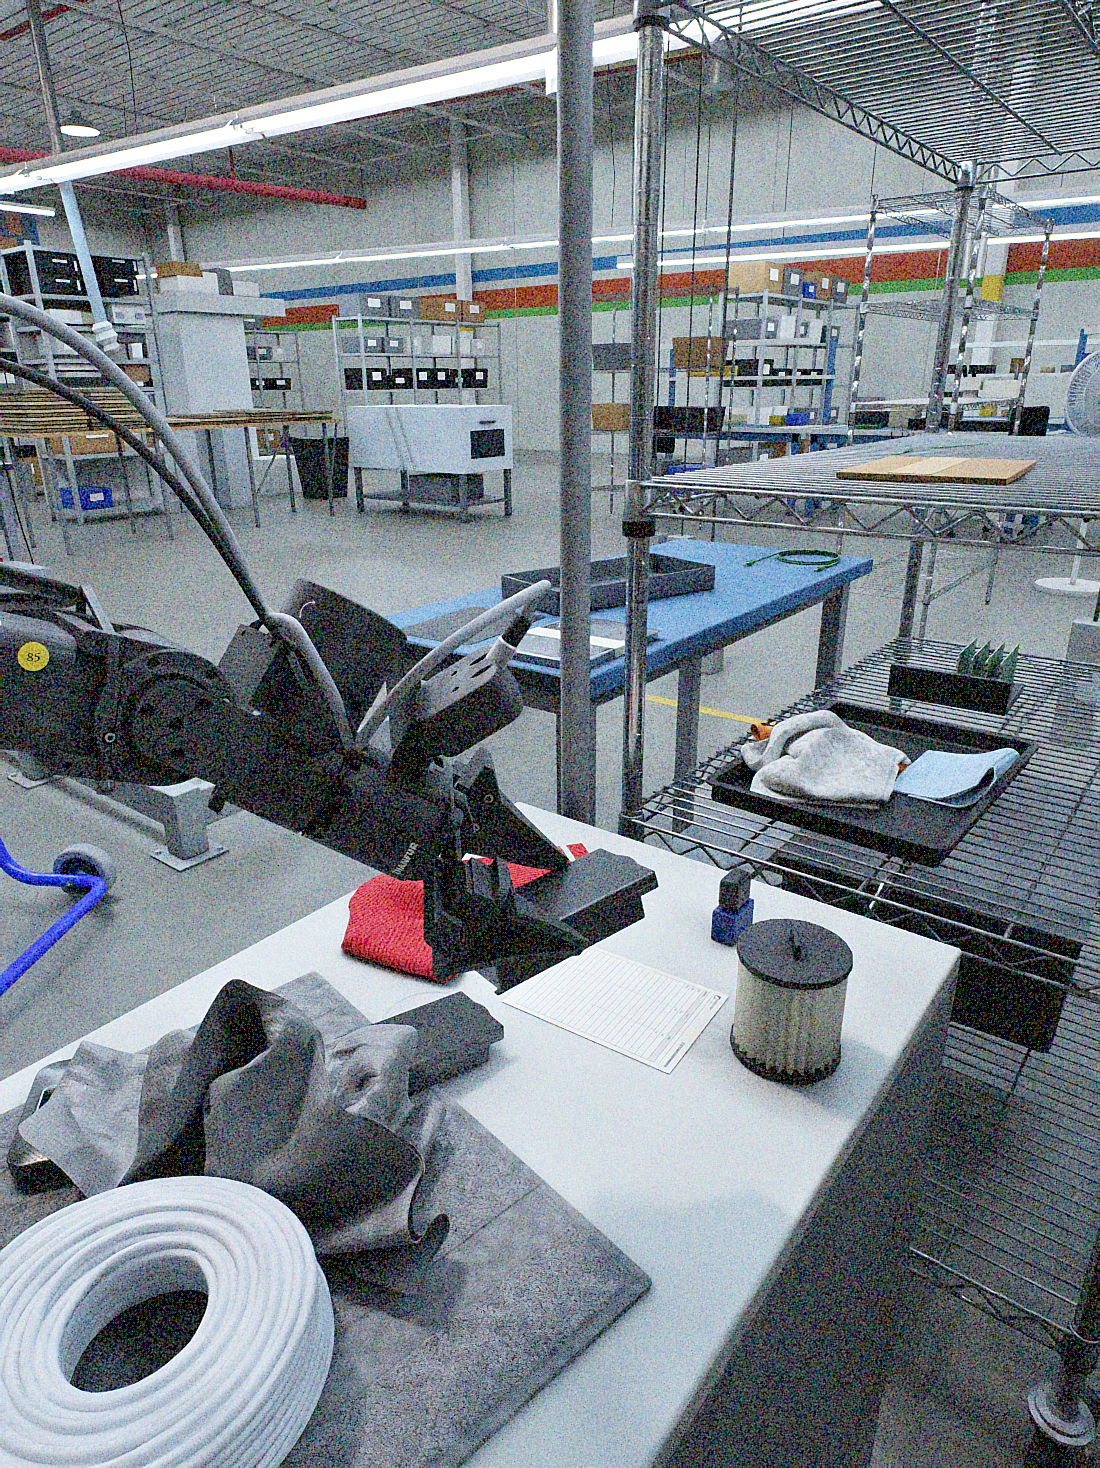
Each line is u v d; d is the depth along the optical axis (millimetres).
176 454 381
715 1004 719
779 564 1796
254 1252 450
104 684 367
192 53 12824
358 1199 519
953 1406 1139
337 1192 519
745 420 9226
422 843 459
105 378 8925
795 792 1140
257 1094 513
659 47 839
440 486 8505
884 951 784
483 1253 512
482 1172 565
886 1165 719
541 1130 601
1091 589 5316
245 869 2422
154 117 15733
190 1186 488
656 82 847
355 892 878
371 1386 445
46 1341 414
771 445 11507
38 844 2568
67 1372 432
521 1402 437
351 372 13354
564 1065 658
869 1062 657
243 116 5773
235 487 9457
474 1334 469
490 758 541
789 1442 651
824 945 647
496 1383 445
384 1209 489
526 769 3027
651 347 930
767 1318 526
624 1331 473
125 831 2637
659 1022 700
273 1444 398
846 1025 695
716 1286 496
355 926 822
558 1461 417
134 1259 456
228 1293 432
